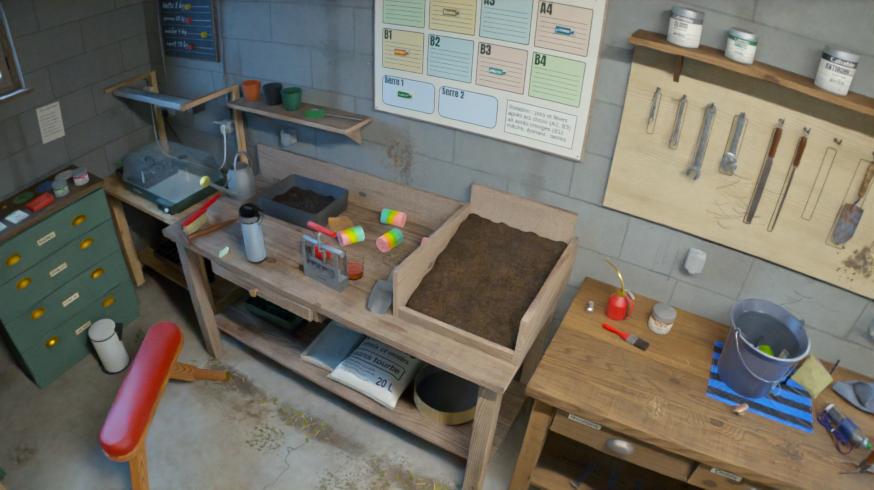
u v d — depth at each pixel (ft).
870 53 3.842
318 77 7.527
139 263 10.568
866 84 3.984
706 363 5.550
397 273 5.815
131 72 9.169
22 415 7.456
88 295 8.476
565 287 7.171
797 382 5.216
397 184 7.679
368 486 7.253
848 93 3.965
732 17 4.431
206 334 8.792
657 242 6.132
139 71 9.334
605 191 6.176
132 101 9.450
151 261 10.422
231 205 8.205
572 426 5.339
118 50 8.695
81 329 8.482
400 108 7.021
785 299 5.523
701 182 5.412
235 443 7.686
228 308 9.258
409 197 7.681
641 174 5.755
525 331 5.293
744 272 5.682
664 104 5.220
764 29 4.309
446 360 5.644
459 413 7.274
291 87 7.603
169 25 8.562
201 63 8.689
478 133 6.624
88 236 8.161
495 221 7.029
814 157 4.560
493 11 5.688
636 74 5.220
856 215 4.474
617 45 5.233
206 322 8.610
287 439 7.846
